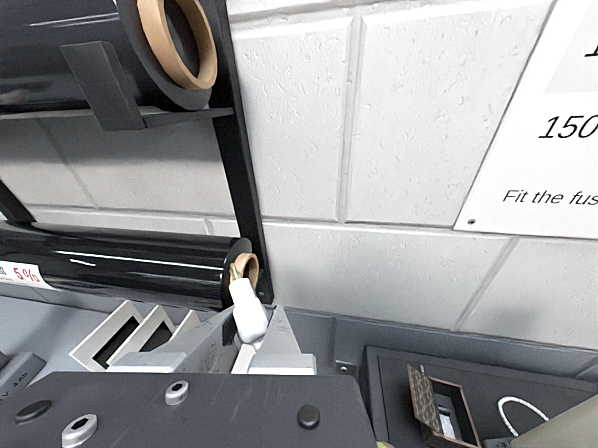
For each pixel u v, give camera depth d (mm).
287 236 300
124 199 321
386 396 305
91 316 540
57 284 249
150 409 58
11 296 620
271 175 253
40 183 337
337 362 464
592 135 174
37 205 368
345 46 177
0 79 131
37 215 384
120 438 50
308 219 278
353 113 202
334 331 408
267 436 50
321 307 375
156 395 63
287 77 196
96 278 231
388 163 221
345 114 204
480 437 265
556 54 153
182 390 61
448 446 246
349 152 222
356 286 329
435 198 231
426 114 192
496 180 206
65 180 323
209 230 323
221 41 175
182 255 218
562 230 220
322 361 483
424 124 196
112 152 279
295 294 369
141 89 124
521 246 243
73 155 293
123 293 231
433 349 380
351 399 61
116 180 304
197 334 113
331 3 164
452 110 186
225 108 189
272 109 213
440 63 171
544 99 168
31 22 107
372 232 270
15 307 578
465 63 169
